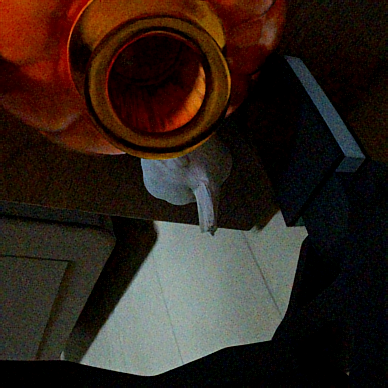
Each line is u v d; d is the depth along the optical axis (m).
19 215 0.401
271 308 0.316
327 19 0.187
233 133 0.235
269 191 0.296
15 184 0.207
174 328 0.455
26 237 0.415
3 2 0.052
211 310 0.393
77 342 0.864
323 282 0.062
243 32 0.069
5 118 0.173
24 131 0.183
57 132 0.079
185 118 0.060
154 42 0.157
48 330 0.619
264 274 0.332
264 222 0.342
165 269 0.498
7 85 0.064
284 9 0.081
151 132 0.057
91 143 0.079
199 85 0.061
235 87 0.080
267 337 0.313
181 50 0.070
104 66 0.051
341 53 0.209
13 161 0.195
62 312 0.581
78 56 0.058
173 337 0.454
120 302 0.629
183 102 0.063
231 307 0.364
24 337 0.609
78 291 0.544
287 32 0.188
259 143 0.086
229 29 0.068
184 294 0.446
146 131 0.057
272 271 0.323
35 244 0.430
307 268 0.063
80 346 0.836
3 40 0.056
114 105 0.058
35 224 0.407
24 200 0.219
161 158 0.058
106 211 0.253
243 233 0.368
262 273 0.335
